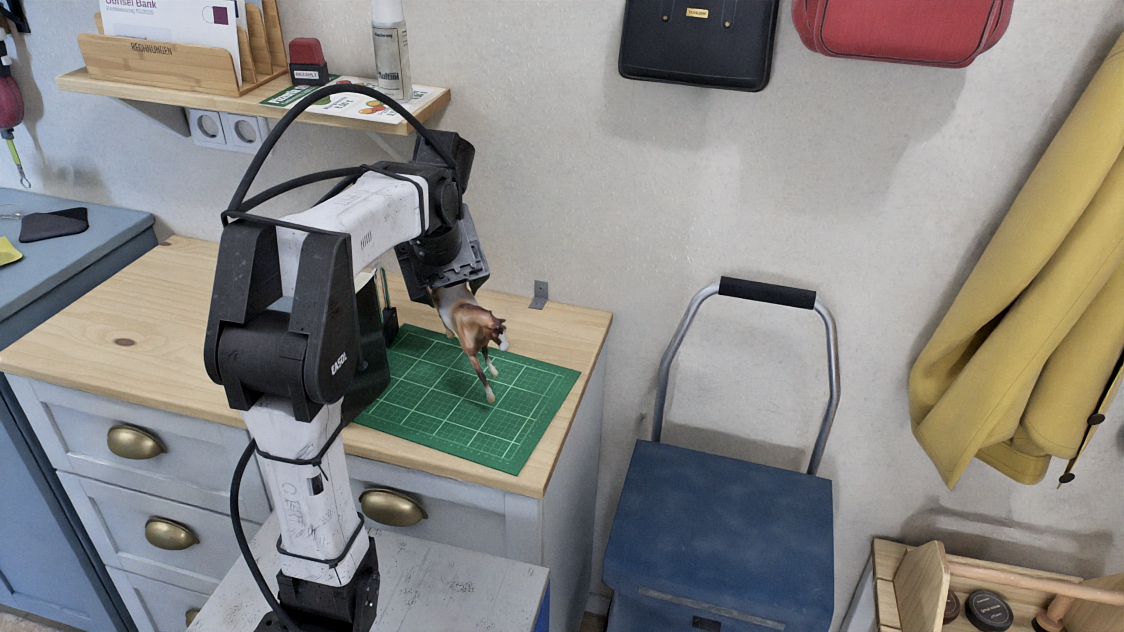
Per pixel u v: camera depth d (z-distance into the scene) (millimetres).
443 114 1114
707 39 875
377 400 1029
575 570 1354
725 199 1064
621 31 976
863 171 989
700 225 1097
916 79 910
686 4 864
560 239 1177
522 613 806
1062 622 1146
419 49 1068
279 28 1088
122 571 1367
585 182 1111
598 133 1062
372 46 1086
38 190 1446
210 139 1249
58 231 1307
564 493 1091
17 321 1173
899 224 1014
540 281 1229
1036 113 894
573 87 1036
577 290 1222
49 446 1192
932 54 742
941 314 1069
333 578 651
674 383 1272
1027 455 987
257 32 1057
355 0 1054
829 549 1051
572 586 1352
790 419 1246
